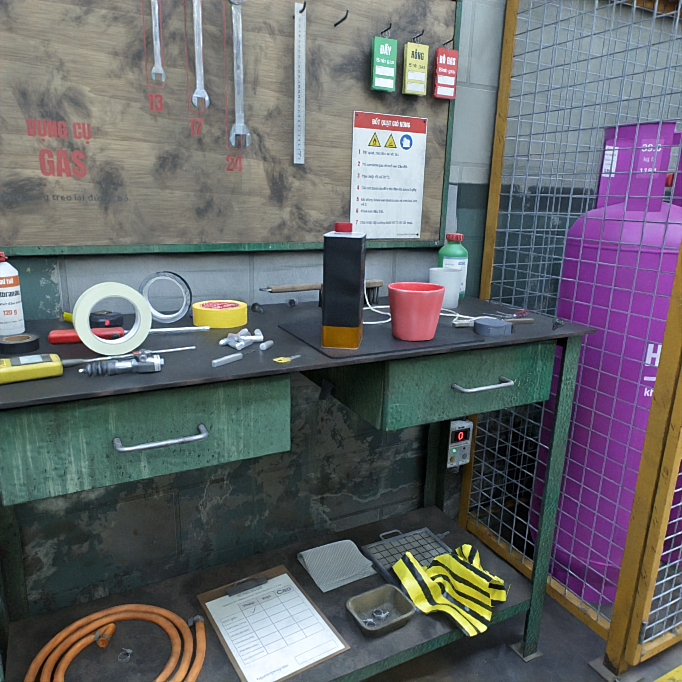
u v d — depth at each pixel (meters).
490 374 1.095
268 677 1.098
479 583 1.237
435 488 1.723
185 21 1.108
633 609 1.283
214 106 1.173
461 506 1.818
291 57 1.221
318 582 1.369
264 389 0.875
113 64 1.070
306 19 1.216
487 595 1.236
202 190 1.203
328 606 1.297
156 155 1.144
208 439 0.852
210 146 1.189
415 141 1.412
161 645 1.172
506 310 1.352
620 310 1.367
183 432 0.830
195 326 1.103
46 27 1.008
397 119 1.374
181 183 1.180
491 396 1.111
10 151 1.028
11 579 1.200
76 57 1.040
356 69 1.296
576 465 1.509
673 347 1.139
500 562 1.472
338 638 1.200
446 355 1.031
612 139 1.395
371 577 1.400
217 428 0.854
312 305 1.344
